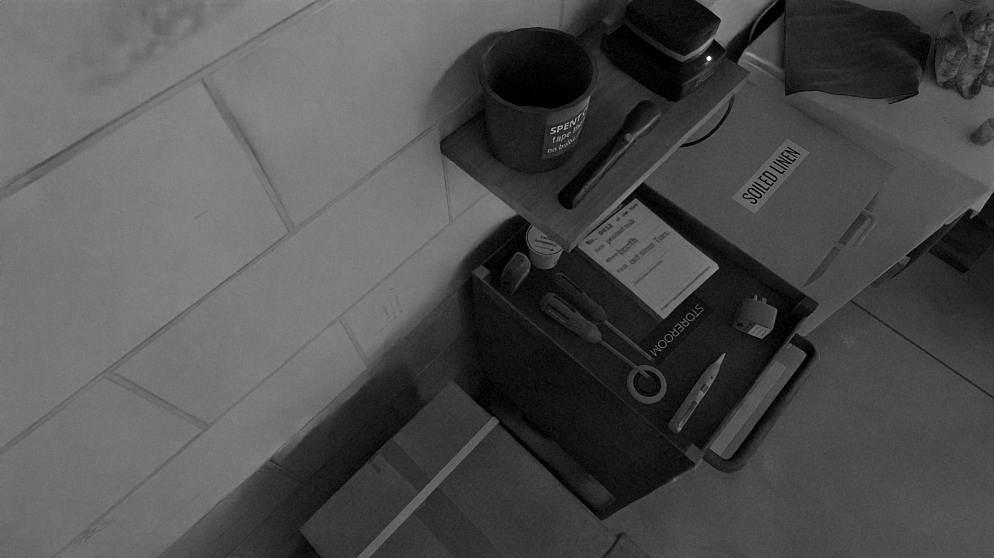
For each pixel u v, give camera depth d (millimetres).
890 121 1143
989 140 1099
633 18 678
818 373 1788
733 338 909
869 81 1177
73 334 456
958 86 1170
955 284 1937
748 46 1242
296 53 445
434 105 620
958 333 1854
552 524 807
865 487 1632
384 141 595
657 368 885
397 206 692
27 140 342
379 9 479
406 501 820
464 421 874
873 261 1356
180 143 420
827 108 1190
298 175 532
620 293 944
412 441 860
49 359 454
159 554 801
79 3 318
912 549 1558
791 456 1670
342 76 496
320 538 797
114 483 620
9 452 483
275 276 601
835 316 1879
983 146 1115
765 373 929
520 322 912
